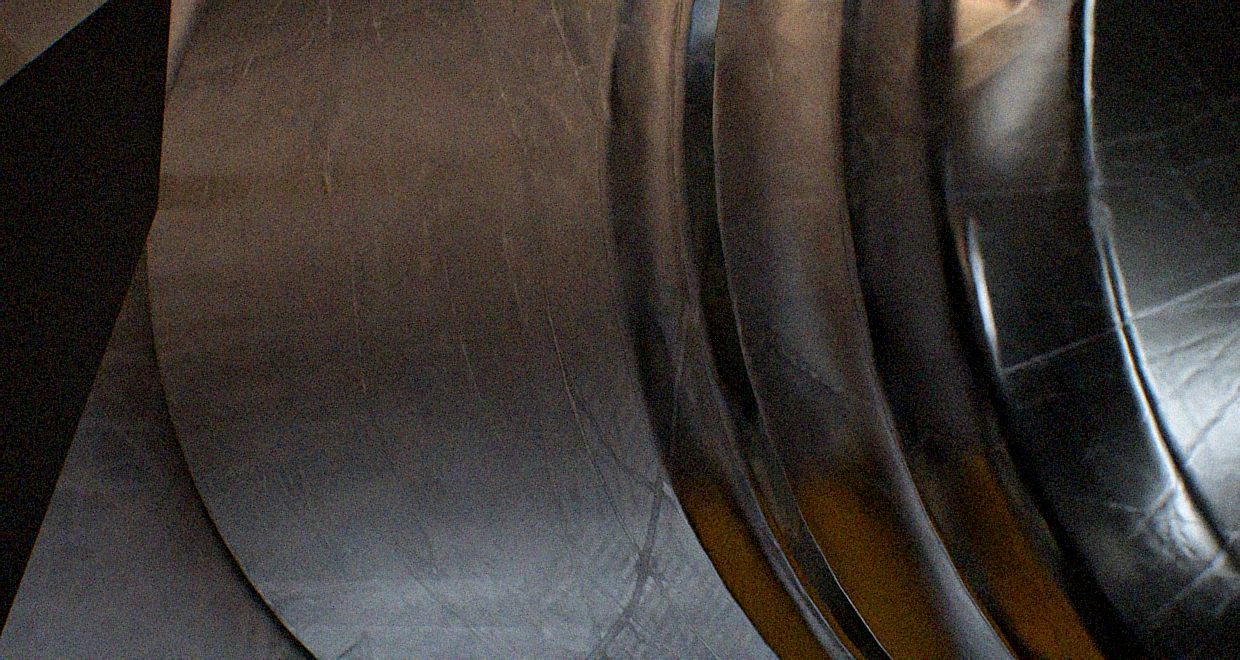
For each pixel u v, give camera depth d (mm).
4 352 74
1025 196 132
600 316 154
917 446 137
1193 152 134
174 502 195
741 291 143
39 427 72
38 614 188
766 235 142
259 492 189
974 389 133
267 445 186
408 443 173
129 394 194
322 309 176
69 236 81
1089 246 132
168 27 98
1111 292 133
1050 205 132
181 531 195
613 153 151
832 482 143
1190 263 134
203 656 196
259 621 199
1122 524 135
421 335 168
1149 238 134
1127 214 133
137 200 86
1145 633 137
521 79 160
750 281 143
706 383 148
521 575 171
